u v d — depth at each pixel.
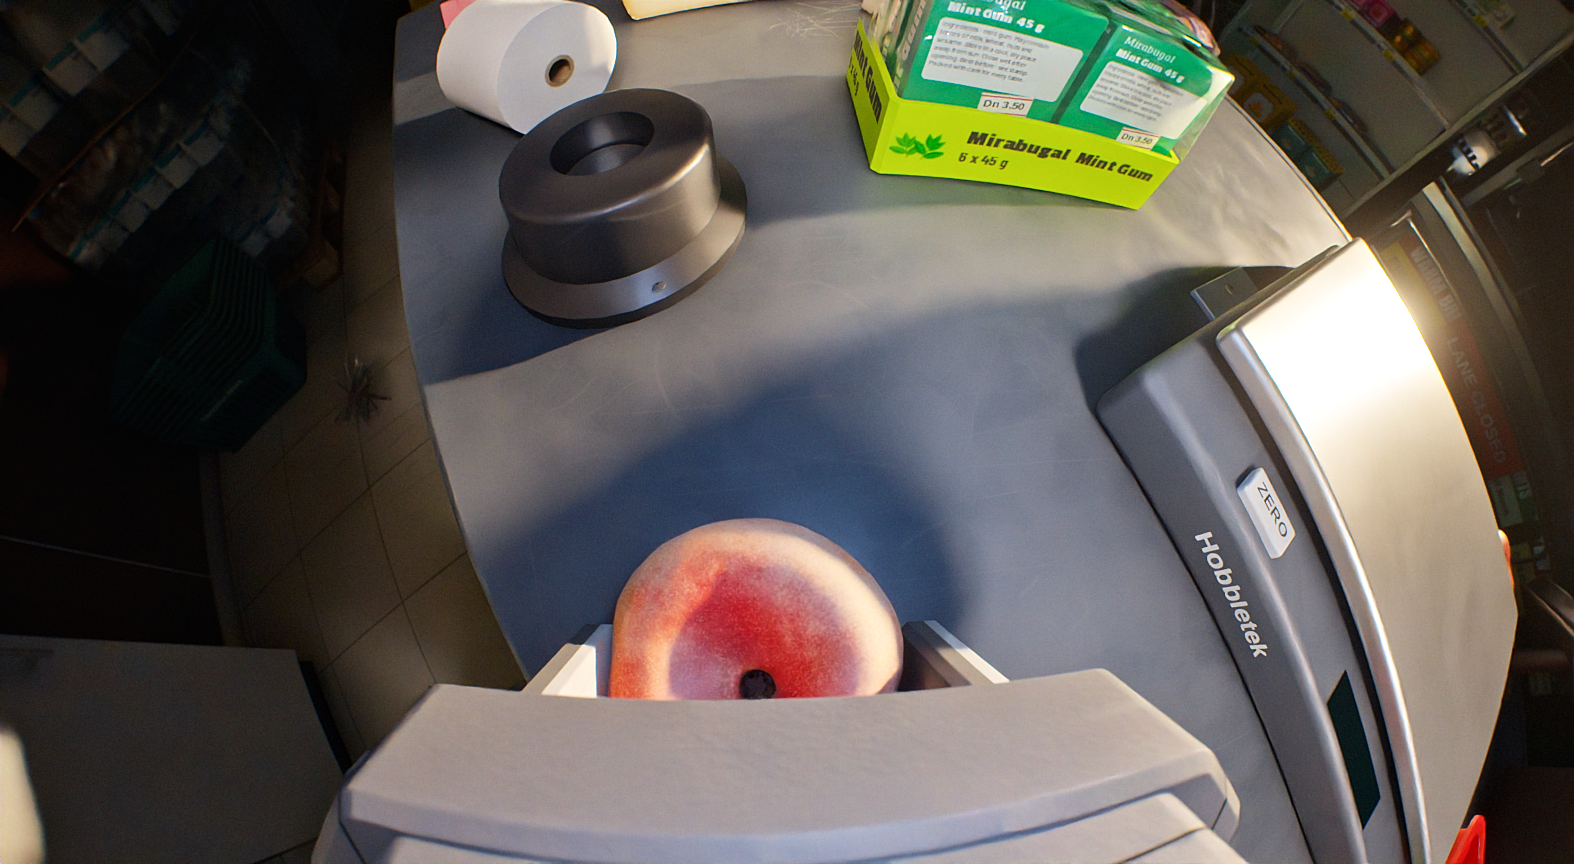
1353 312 0.161
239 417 0.614
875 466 0.149
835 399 0.150
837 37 0.197
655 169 0.111
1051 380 0.169
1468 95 0.468
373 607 0.750
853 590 0.104
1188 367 0.142
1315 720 0.132
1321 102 0.763
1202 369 0.143
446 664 0.780
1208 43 0.243
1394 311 0.182
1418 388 0.169
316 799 0.468
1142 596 0.159
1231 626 0.154
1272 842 0.153
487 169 0.140
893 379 0.156
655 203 0.114
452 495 0.119
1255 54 0.908
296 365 0.719
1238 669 0.163
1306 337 0.141
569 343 0.136
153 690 0.216
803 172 0.168
